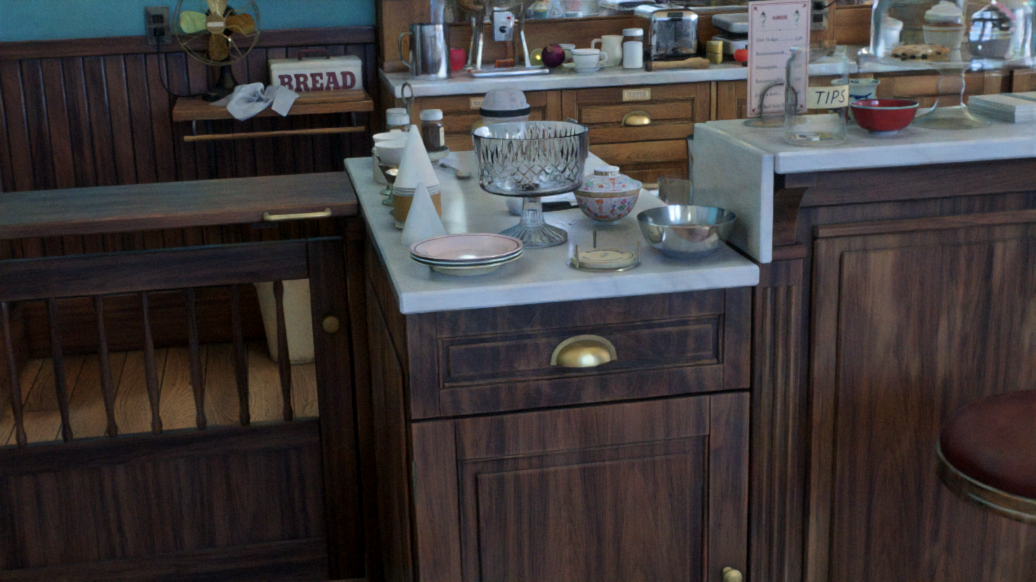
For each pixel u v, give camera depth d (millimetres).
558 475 1989
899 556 2231
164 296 4630
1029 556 2280
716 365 1989
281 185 2618
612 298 1931
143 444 2641
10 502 2629
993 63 4402
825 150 1912
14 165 4439
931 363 2148
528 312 1912
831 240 2067
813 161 1909
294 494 2736
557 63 4366
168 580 2724
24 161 4442
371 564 2788
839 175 2029
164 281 2566
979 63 4392
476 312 1897
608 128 4233
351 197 2488
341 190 2554
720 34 4619
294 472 2724
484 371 1924
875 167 2018
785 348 2080
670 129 4272
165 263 2558
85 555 2686
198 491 2696
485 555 2000
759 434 2110
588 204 2175
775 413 2101
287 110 4149
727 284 1932
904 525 2217
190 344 2615
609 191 2150
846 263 2074
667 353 1971
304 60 4405
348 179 2670
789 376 2089
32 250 4520
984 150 1954
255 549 2742
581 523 2016
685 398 1993
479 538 1993
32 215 2415
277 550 2752
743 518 2064
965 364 2160
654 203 2358
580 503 2007
